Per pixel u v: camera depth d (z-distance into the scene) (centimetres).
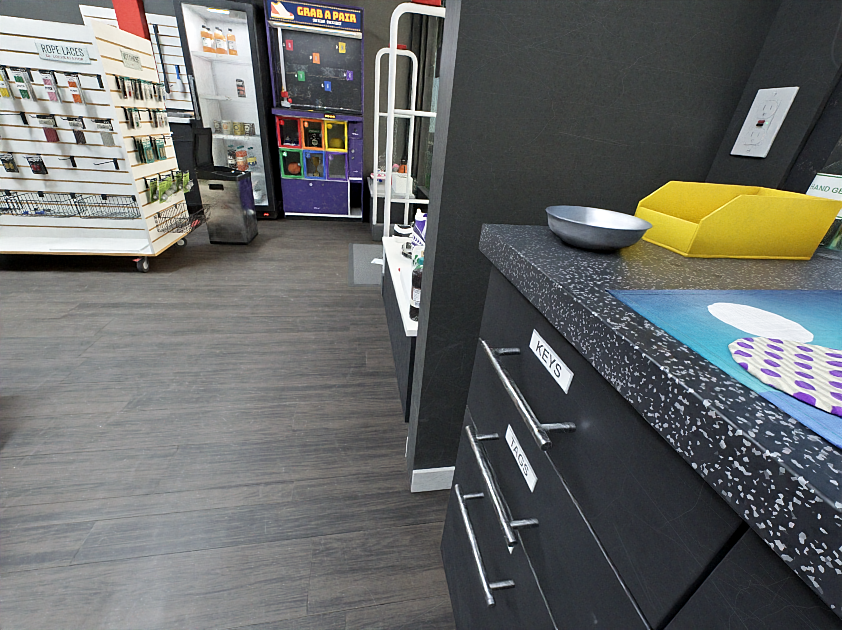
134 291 216.1
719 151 76.5
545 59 63.4
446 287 81.6
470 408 64.1
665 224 45.9
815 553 14.3
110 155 228.6
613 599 29.0
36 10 320.1
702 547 21.5
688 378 20.4
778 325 27.4
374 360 173.0
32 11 320.0
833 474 15.0
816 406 18.5
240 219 293.9
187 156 346.8
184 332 181.5
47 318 183.0
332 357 172.5
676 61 67.1
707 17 64.5
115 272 237.5
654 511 24.9
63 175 229.5
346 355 174.9
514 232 47.3
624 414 27.6
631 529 27.0
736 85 71.0
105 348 164.9
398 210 346.0
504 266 43.2
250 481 111.6
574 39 62.7
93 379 146.2
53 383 142.4
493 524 53.9
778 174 66.0
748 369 21.1
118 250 231.0
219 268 257.0
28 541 91.9
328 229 368.1
